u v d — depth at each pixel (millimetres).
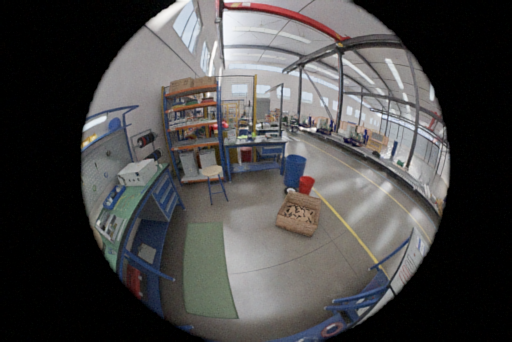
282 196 1922
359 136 4154
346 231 1166
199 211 1482
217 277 686
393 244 604
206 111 1998
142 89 794
